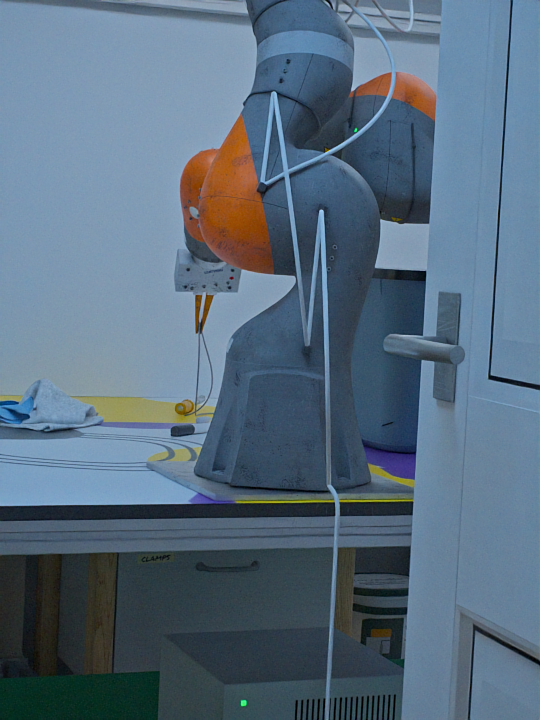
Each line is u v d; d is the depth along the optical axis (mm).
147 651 3503
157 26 3288
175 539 2022
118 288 3304
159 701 2982
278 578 3596
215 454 2164
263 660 2824
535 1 1363
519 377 1388
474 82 1460
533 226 1356
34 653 3980
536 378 1358
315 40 2204
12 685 3182
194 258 2770
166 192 3324
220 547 2043
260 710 2684
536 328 1346
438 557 1507
